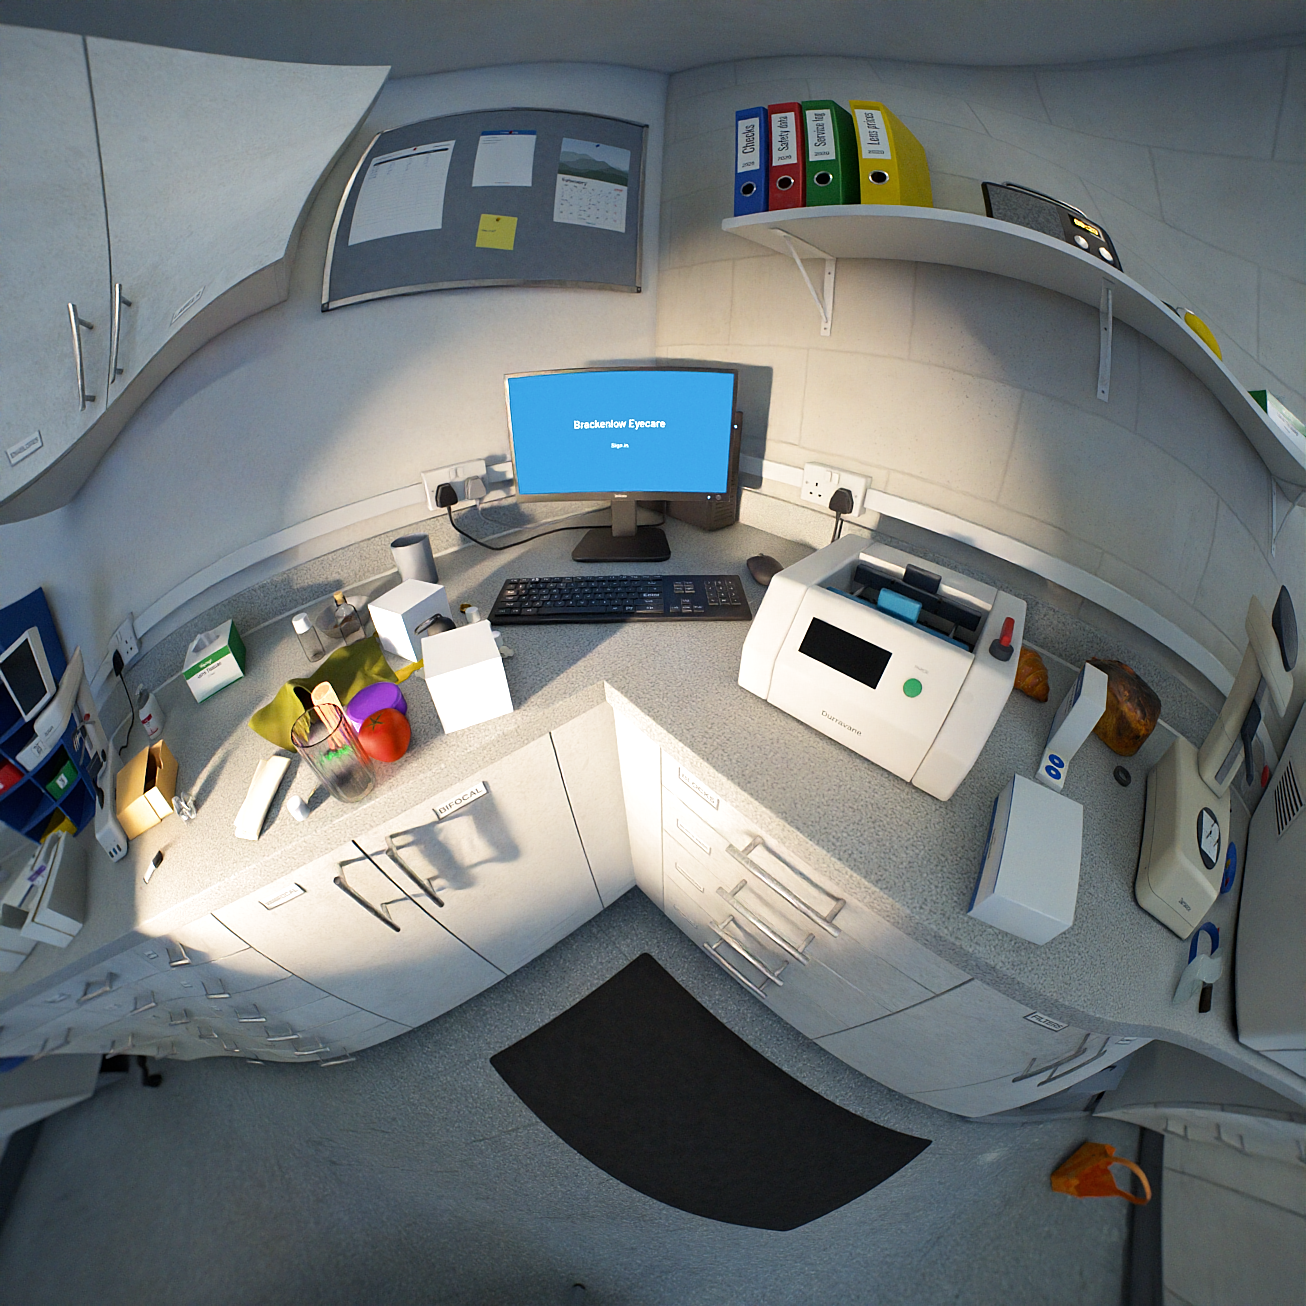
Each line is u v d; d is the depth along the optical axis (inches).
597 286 33.14
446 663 17.72
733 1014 33.35
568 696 21.29
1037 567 23.99
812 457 35.13
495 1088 23.81
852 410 30.59
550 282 30.05
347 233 15.12
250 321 13.59
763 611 20.25
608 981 35.90
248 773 14.48
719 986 35.96
